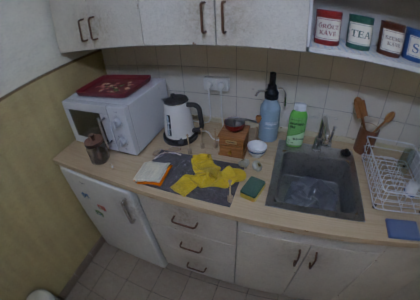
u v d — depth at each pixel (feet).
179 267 4.698
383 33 1.998
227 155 3.405
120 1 2.420
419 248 2.032
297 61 3.172
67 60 3.508
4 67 2.357
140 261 4.790
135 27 2.580
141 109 3.337
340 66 2.981
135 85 3.583
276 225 2.399
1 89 2.390
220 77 3.706
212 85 3.721
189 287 4.298
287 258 2.898
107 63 4.300
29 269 2.966
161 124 3.980
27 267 2.929
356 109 3.014
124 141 3.249
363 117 3.034
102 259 4.753
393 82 2.785
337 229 2.260
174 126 3.514
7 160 2.648
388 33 1.939
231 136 3.225
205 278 4.475
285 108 3.669
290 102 3.580
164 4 2.309
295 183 3.426
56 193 3.693
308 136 3.780
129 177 3.090
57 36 3.034
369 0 2.303
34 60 2.852
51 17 2.916
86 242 4.541
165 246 3.900
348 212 2.671
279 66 3.309
